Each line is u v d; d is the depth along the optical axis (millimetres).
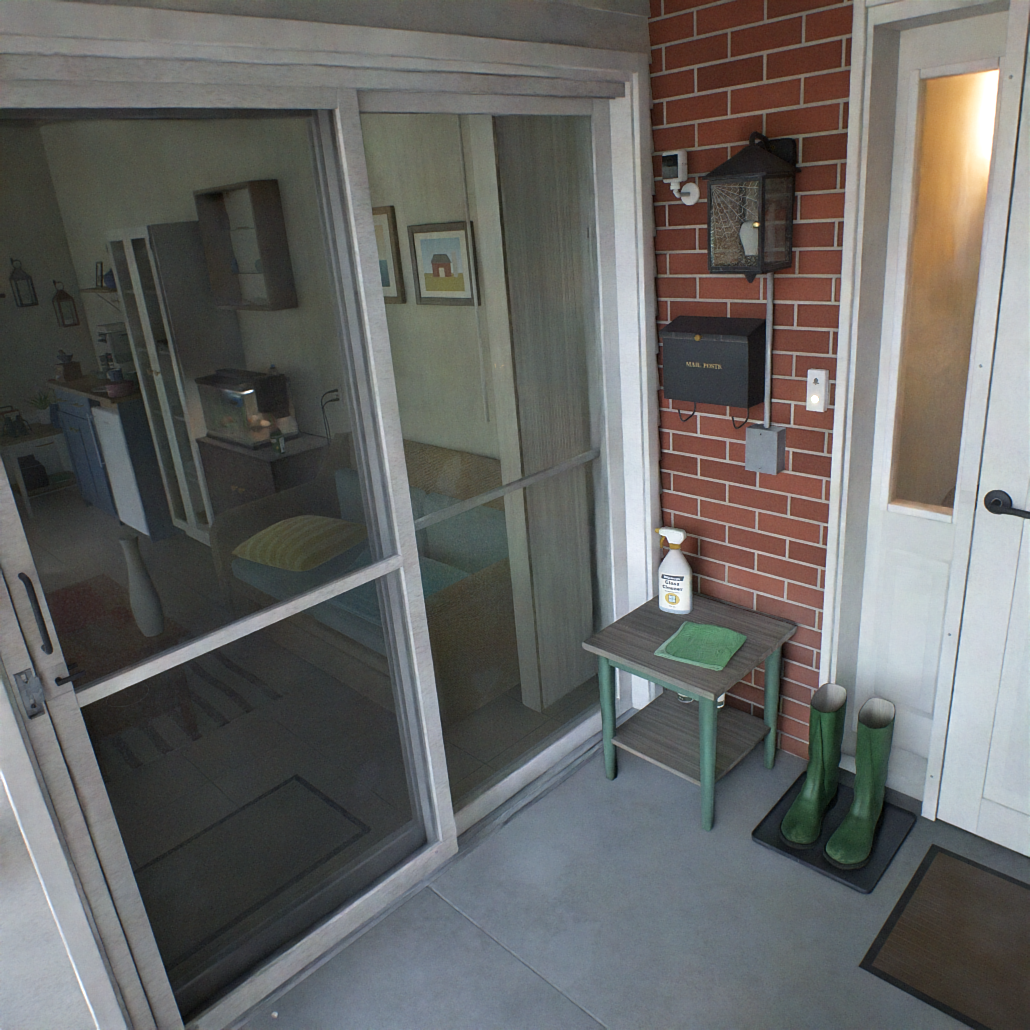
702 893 2136
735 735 2490
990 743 2115
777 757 2620
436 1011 1879
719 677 2188
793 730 2593
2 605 1362
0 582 1353
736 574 2569
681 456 2582
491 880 2240
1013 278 1760
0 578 1352
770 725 2511
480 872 2270
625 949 1995
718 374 2287
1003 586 1971
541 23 1945
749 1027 1777
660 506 2702
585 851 2311
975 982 1820
